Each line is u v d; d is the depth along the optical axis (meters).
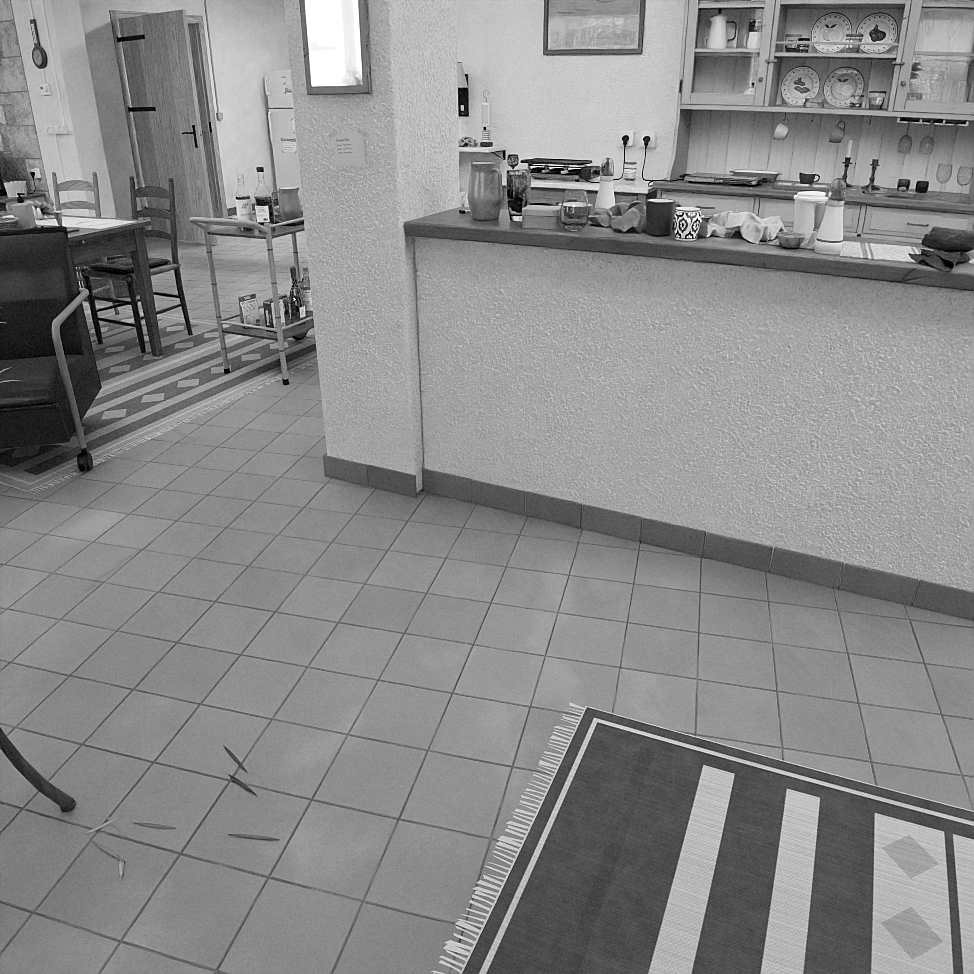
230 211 9.042
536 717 1.908
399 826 1.624
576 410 2.539
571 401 2.534
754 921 1.418
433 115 2.509
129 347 4.607
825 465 2.247
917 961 1.336
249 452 3.281
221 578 2.448
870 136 4.072
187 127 7.098
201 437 3.423
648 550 2.583
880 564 2.291
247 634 2.199
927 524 2.181
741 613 2.273
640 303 2.298
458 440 2.800
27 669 2.058
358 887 1.496
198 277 6.284
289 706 1.943
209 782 1.725
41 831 1.598
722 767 1.754
